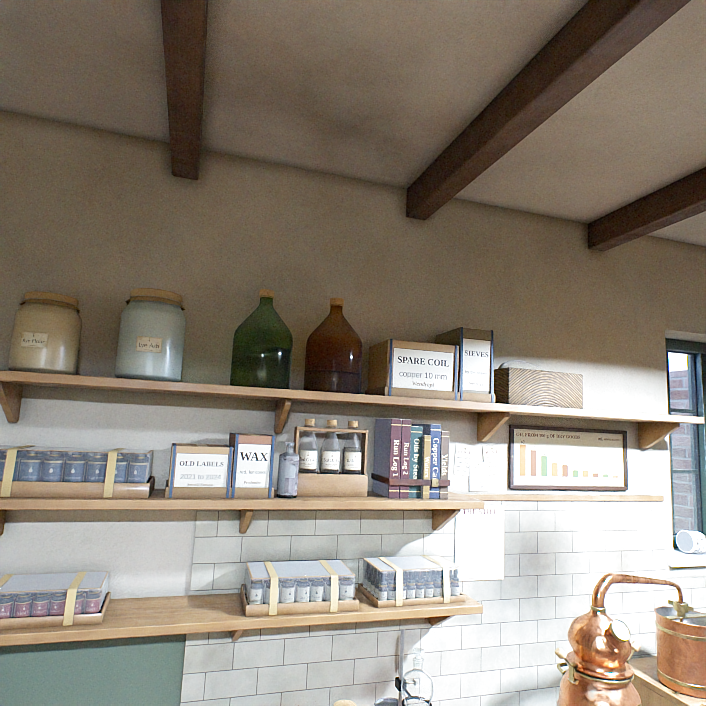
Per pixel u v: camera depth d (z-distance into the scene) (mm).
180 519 1527
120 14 1126
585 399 2009
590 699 1417
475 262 1934
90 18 1142
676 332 2226
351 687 1607
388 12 1085
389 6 1070
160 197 1620
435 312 1860
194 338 1600
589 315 2063
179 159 1526
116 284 1551
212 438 1581
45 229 1511
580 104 1356
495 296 1943
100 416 1496
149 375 1359
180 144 1442
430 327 1846
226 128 1550
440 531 1756
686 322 2213
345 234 1791
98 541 1457
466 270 1919
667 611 1819
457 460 1814
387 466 1566
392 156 1664
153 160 1627
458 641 1729
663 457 2089
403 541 1713
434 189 1649
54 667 1389
